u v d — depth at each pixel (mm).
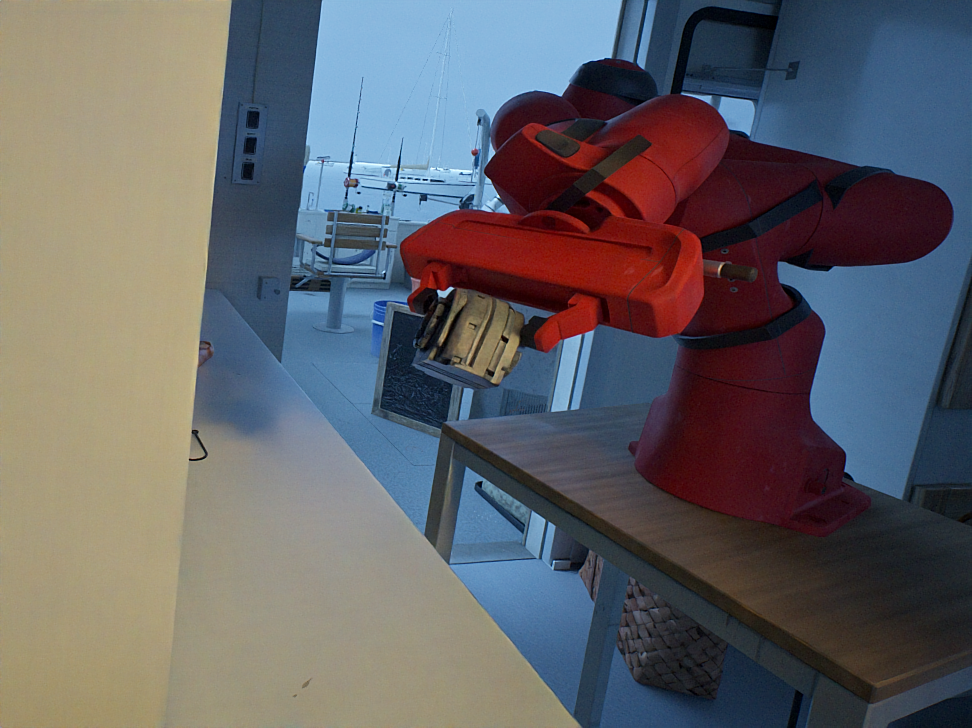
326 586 407
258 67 1404
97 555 195
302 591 400
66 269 177
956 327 1252
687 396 635
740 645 467
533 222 450
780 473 585
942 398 1265
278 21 1401
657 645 1371
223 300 1307
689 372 636
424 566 437
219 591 394
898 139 1347
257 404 726
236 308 1499
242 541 450
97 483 191
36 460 185
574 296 382
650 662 1381
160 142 177
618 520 570
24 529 188
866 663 417
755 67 1691
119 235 179
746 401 595
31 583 192
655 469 653
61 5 165
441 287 465
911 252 570
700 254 365
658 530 559
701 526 572
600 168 436
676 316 351
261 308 1512
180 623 363
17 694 197
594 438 765
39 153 170
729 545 544
